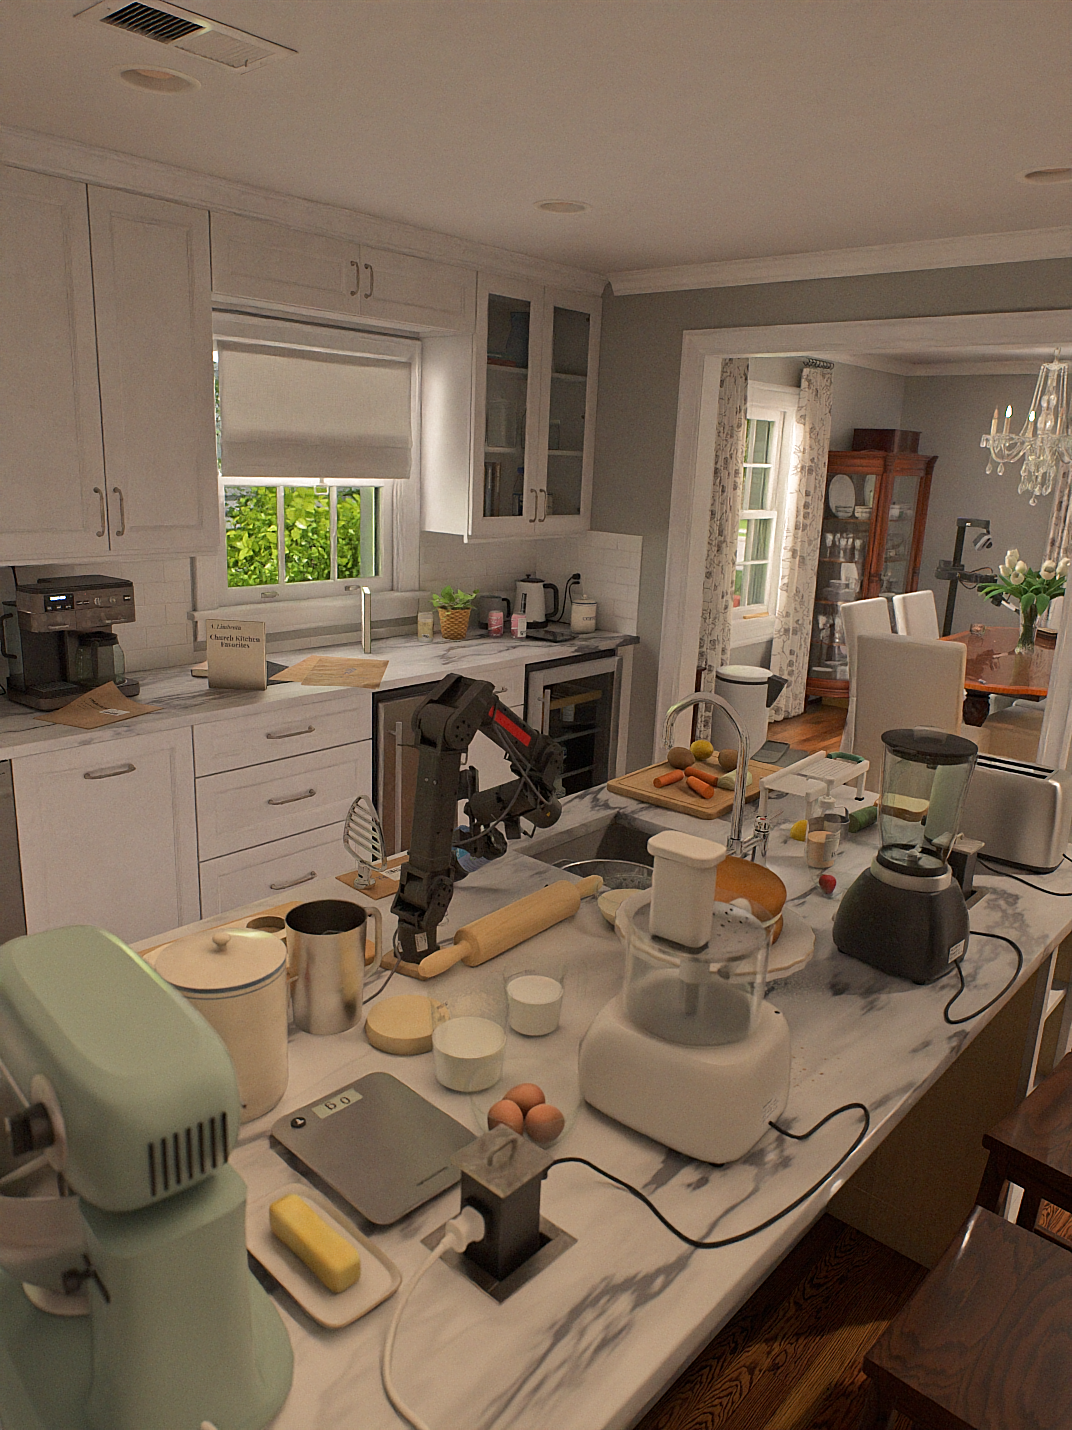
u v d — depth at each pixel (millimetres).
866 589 6959
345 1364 900
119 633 3441
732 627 6424
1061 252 3241
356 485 4102
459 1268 1007
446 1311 960
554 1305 972
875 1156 2275
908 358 7191
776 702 6839
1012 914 1875
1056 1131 1699
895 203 2987
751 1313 2095
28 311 2746
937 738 1619
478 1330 941
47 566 3221
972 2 1685
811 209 3099
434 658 3937
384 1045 1359
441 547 4462
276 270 3268
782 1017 1246
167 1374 760
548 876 1956
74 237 2788
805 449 6443
